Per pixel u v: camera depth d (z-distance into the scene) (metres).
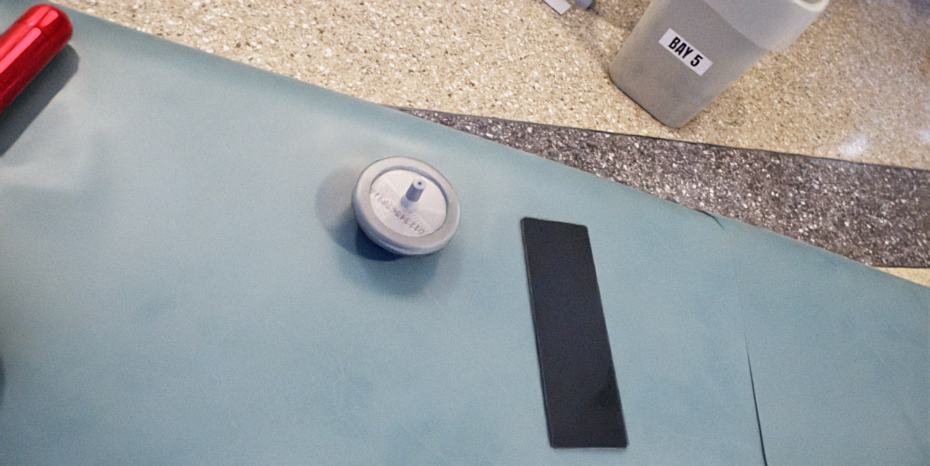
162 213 0.183
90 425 0.151
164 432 0.156
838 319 0.264
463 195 0.225
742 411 0.223
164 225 0.182
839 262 0.287
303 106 0.221
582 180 0.253
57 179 0.177
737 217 1.442
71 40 0.200
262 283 0.184
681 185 1.426
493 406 0.190
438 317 0.198
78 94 0.192
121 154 0.188
